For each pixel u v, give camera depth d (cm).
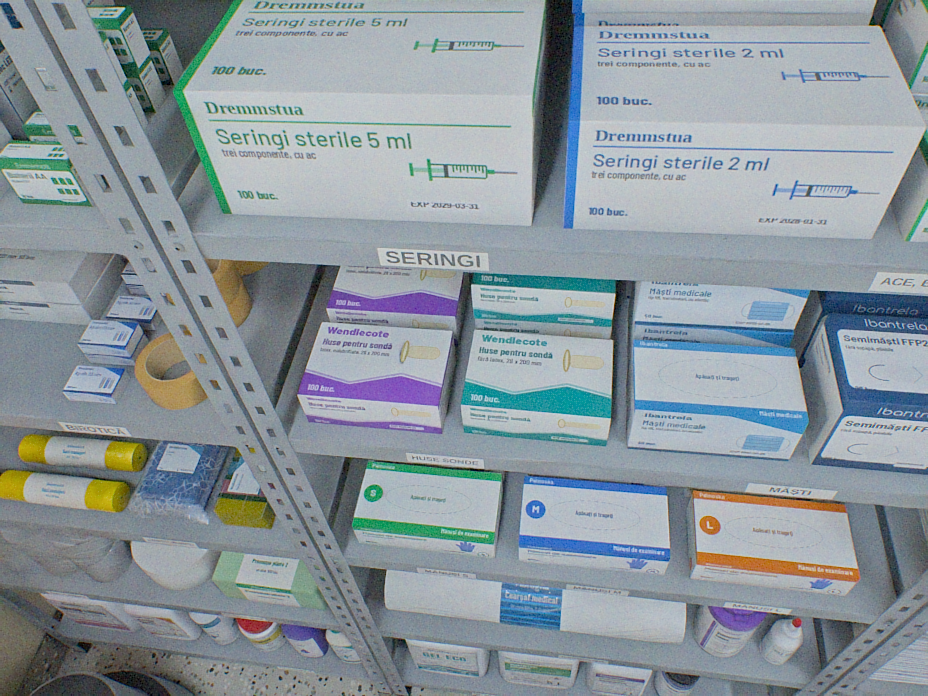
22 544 151.9
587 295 91.0
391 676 179.6
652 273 63.4
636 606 141.2
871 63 58.1
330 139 60.5
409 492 123.5
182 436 98.8
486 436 93.3
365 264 67.6
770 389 84.5
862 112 54.1
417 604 147.8
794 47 60.3
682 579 118.0
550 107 76.3
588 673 172.9
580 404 87.7
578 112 56.6
